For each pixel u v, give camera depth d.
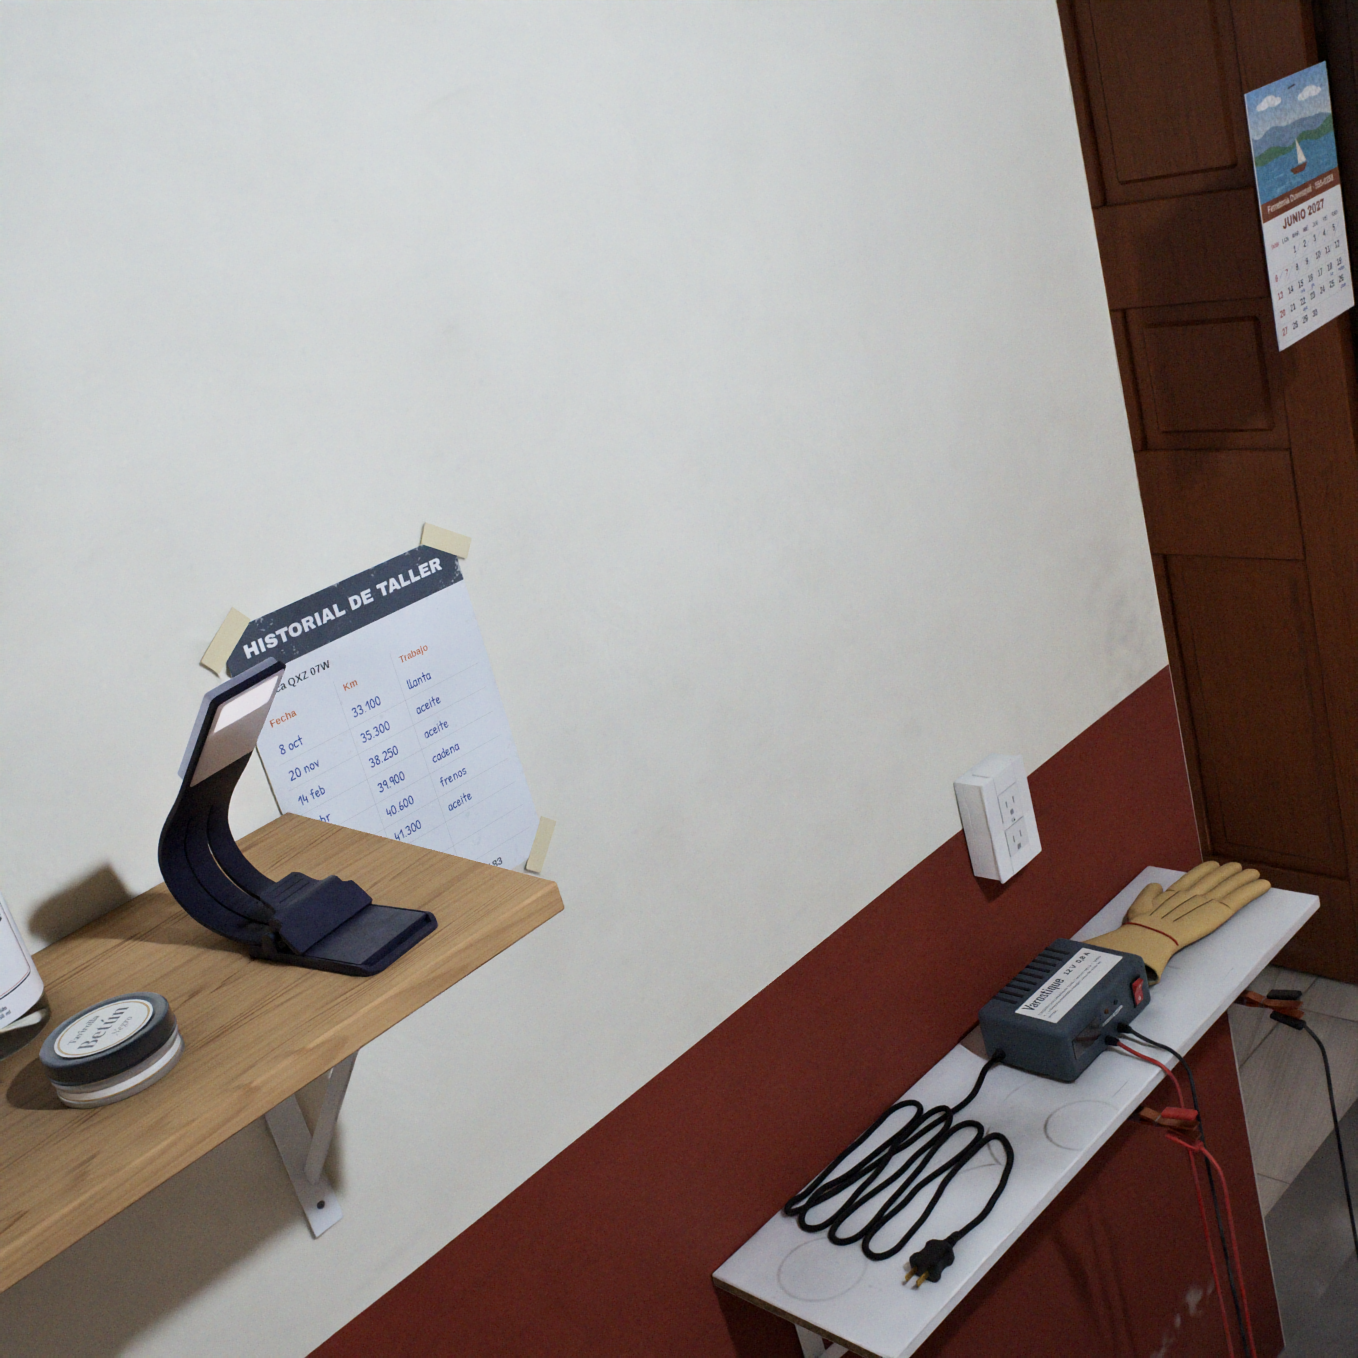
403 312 1.259
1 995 0.956
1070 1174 1.586
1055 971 1.776
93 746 1.119
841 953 1.672
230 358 1.164
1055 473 1.863
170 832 1.012
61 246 1.076
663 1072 1.511
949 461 1.729
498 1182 1.388
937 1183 1.610
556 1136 1.429
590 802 1.426
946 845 1.779
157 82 1.111
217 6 1.136
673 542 1.468
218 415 1.161
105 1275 1.153
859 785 1.671
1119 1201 2.082
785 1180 1.639
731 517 1.515
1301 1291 2.523
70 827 1.112
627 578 1.435
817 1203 1.623
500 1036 1.377
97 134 1.086
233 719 0.950
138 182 1.108
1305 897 1.906
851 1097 1.701
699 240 1.461
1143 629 2.013
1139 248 2.829
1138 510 1.985
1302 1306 2.496
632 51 1.392
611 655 1.429
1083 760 1.948
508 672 1.353
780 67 1.513
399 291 1.255
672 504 1.464
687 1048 1.530
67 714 1.104
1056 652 1.892
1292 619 2.929
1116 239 2.853
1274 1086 2.972
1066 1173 1.581
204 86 1.134
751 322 1.513
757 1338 1.630
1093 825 1.973
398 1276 1.325
